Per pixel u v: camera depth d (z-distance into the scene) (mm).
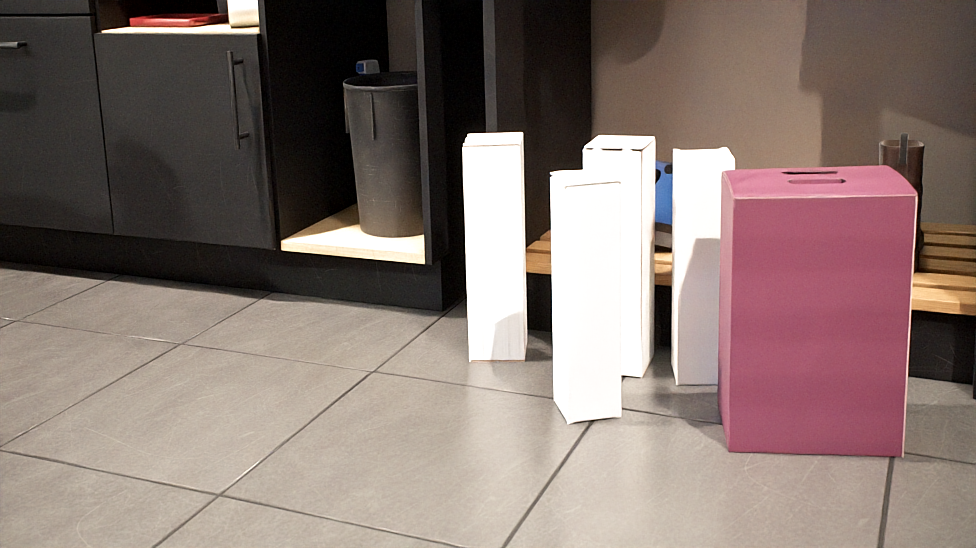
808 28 2329
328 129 2527
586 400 1757
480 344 2019
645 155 1856
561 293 1743
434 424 1785
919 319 1849
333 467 1661
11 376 2087
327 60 2506
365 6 2652
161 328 2295
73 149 2554
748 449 1639
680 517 1475
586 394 1755
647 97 2511
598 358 1746
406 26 2735
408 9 2723
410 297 2329
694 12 2425
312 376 2004
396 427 1781
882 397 1593
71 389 2009
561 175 1747
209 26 2457
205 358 2119
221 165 2377
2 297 2557
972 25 2197
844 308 1573
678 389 1868
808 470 1582
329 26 2505
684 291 1847
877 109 2303
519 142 1940
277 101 2330
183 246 2575
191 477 1656
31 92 2574
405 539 1456
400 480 1611
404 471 1637
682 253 1833
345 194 2615
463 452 1685
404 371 2004
